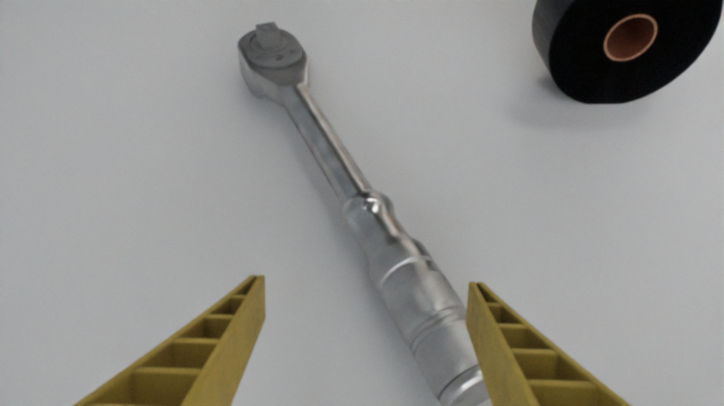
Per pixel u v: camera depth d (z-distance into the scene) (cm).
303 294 23.5
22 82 33.2
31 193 26.9
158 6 40.5
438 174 29.1
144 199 27.0
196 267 24.3
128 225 25.8
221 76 34.6
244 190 27.7
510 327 12.7
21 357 21.0
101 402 9.6
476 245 25.8
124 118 31.3
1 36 36.7
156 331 22.0
